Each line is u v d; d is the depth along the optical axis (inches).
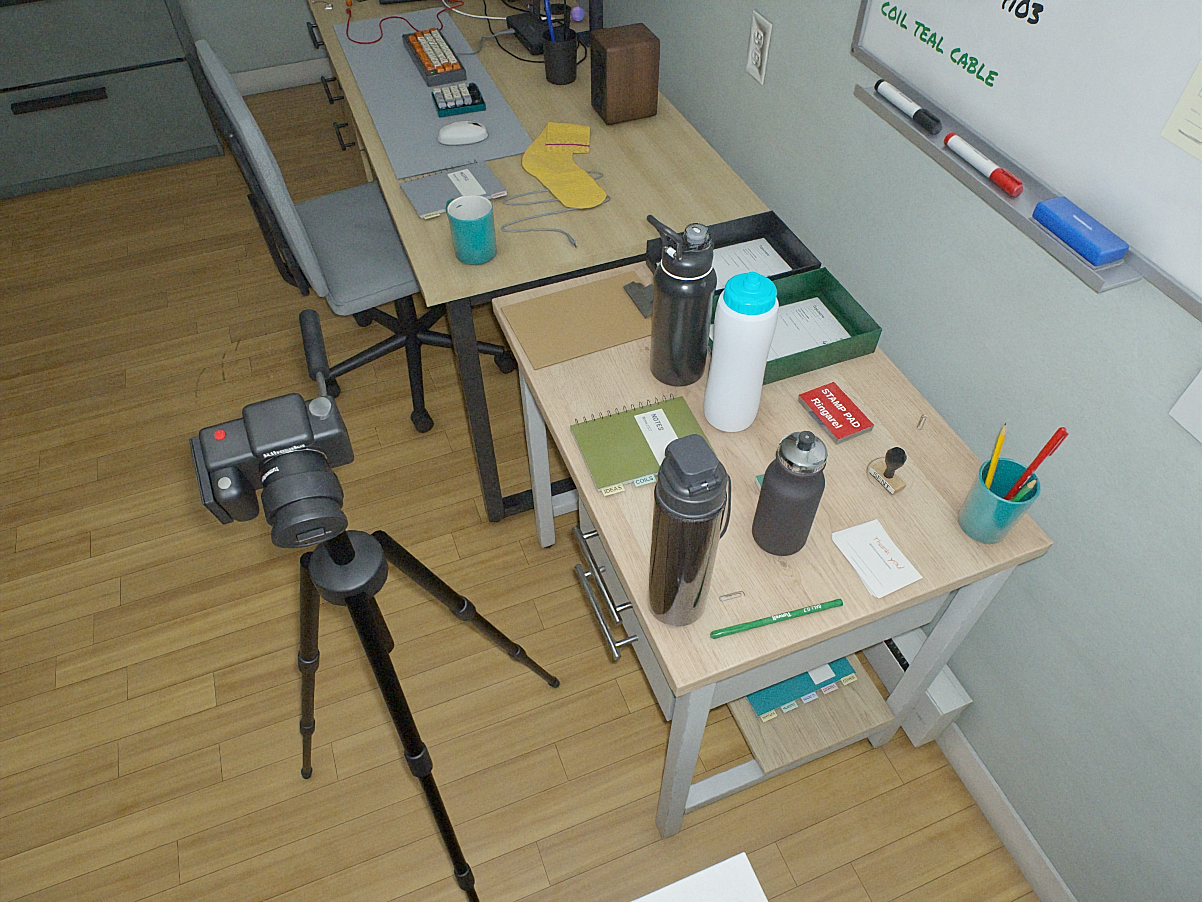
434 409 88.43
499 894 57.93
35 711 66.79
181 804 62.01
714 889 31.10
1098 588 44.53
